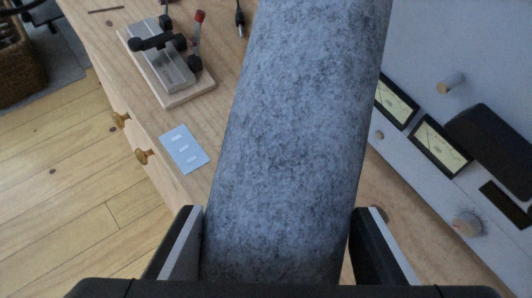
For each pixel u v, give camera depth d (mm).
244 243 126
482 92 321
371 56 143
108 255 1161
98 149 1350
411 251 439
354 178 140
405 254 437
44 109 1428
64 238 1180
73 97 1462
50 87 1476
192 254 127
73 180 1284
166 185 796
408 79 386
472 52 310
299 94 133
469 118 315
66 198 1249
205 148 497
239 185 132
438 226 456
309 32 137
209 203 145
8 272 1117
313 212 127
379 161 500
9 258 1138
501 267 404
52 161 1316
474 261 436
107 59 569
